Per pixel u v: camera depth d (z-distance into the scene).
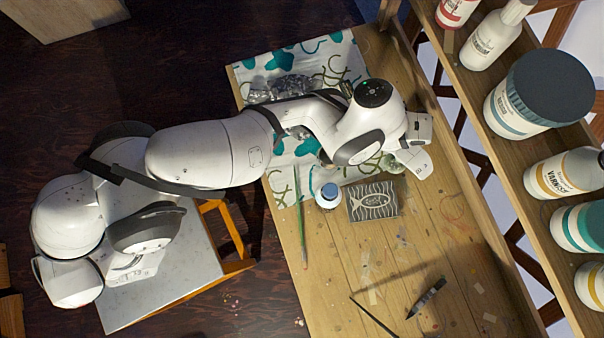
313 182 0.887
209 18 2.076
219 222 1.759
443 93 1.446
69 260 0.562
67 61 2.012
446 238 0.849
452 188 0.881
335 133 0.595
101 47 2.033
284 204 0.874
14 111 1.933
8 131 1.901
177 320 1.640
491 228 0.801
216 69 1.985
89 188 0.470
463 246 0.843
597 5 0.724
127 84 1.967
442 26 0.571
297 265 0.836
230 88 1.953
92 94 1.954
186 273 0.977
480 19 0.581
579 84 0.437
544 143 0.523
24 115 1.925
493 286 0.818
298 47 0.987
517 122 0.471
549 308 0.911
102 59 2.012
